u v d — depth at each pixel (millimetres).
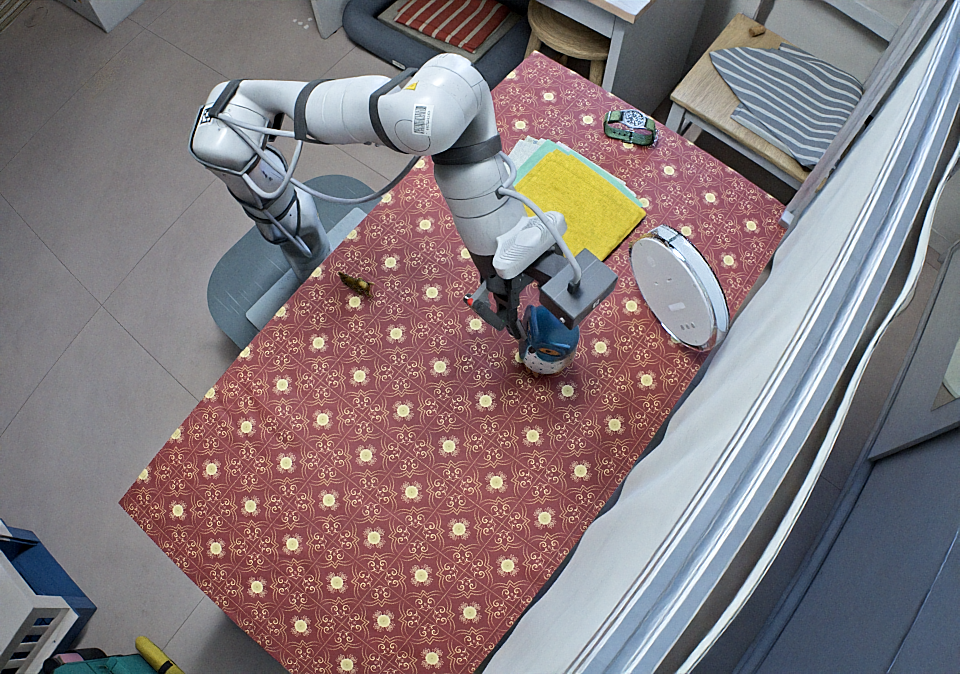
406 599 839
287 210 1064
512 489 890
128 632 1475
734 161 1962
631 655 197
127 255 1841
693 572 206
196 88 2056
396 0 2144
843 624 1165
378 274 995
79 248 1850
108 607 1494
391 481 892
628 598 211
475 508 881
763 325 600
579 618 459
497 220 701
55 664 1229
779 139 1435
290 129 1988
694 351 958
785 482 241
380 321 970
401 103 592
